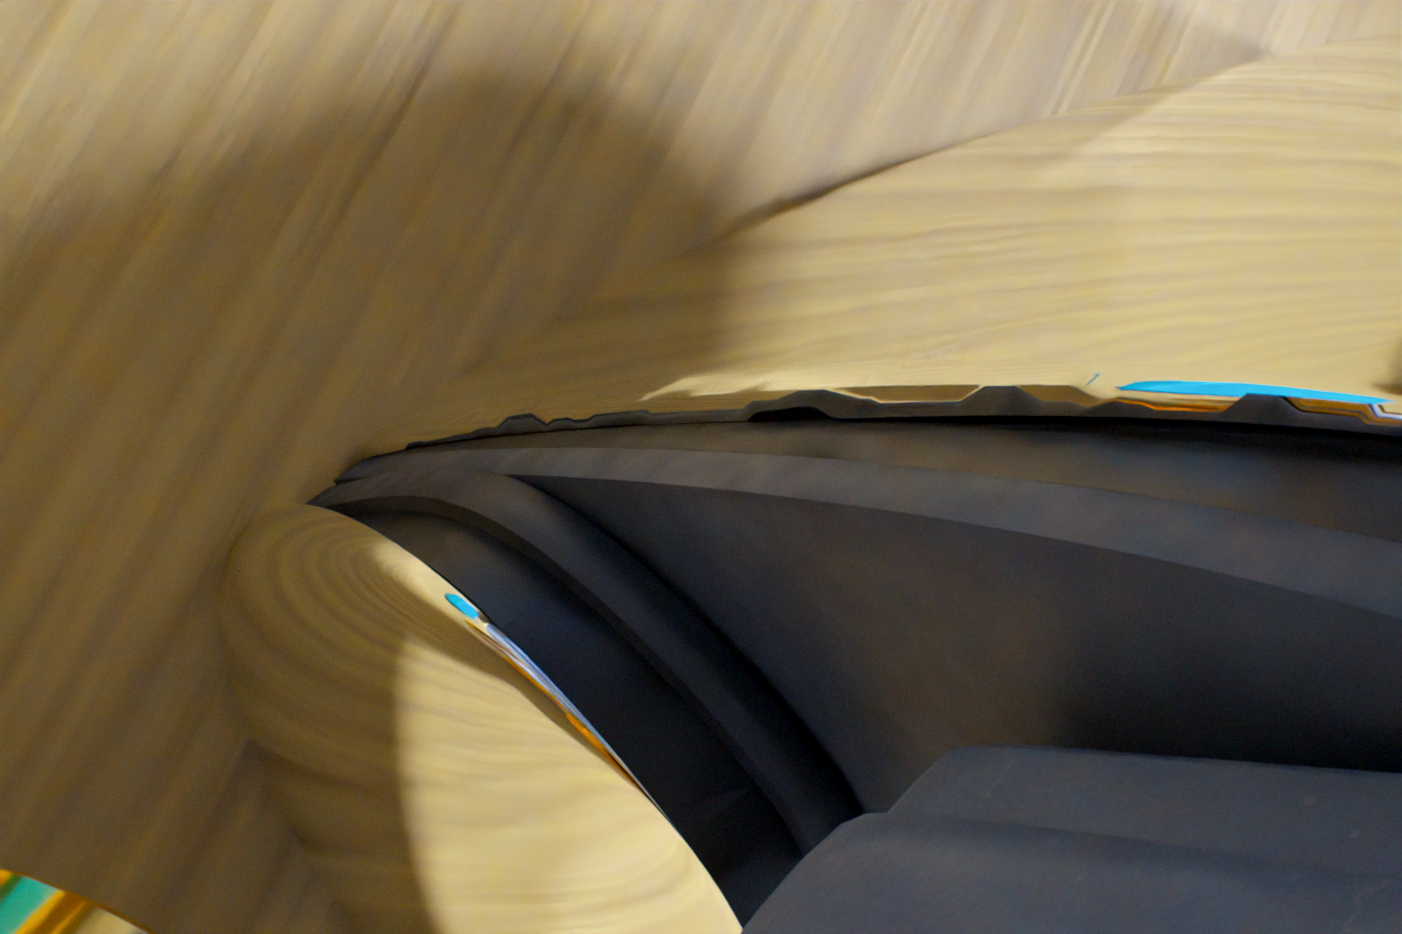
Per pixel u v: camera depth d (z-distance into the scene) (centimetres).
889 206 10.5
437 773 9.8
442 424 10.7
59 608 10.8
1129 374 7.6
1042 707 7.9
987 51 12.6
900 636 8.3
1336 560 6.6
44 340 10.9
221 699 11.0
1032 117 12.7
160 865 10.9
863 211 10.6
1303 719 6.9
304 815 10.8
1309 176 8.4
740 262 10.7
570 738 9.1
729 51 12.1
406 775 9.9
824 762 9.1
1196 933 6.3
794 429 8.8
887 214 10.3
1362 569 6.6
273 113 11.3
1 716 10.7
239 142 11.2
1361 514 6.8
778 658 9.0
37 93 10.9
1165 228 8.5
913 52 12.4
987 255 9.1
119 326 11.0
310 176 11.3
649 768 9.1
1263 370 7.3
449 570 9.6
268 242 11.2
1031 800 7.2
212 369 11.1
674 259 11.8
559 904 9.7
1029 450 7.8
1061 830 6.9
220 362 11.1
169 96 11.1
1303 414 7.1
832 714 8.9
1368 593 6.5
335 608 10.0
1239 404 7.2
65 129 10.9
